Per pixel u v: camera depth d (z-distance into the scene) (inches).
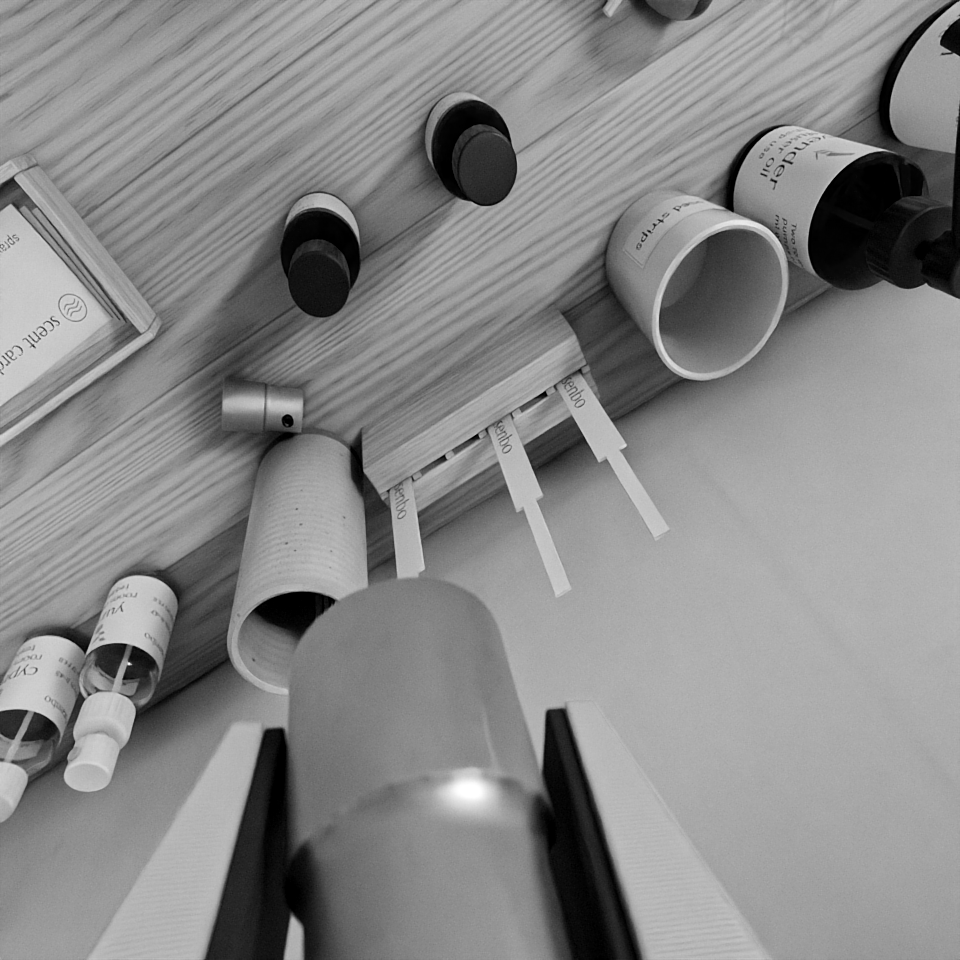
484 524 15.29
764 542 11.27
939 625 9.00
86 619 14.99
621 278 12.22
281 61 10.45
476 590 13.95
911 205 9.39
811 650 9.65
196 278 11.83
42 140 10.37
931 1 12.00
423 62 10.85
